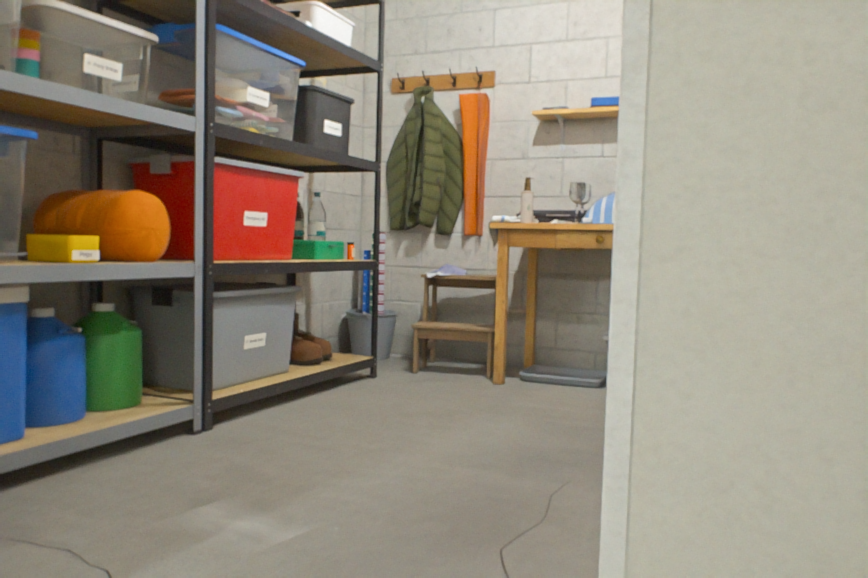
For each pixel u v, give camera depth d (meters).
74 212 2.229
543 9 3.876
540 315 3.961
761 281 0.480
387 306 4.329
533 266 3.876
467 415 2.812
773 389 0.480
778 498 0.482
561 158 3.881
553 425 2.690
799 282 0.471
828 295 0.465
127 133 2.504
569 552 1.563
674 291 0.502
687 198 0.496
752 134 0.478
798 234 0.470
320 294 4.016
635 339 0.514
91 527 1.626
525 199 3.364
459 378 3.601
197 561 1.469
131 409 2.315
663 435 0.509
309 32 2.901
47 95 1.863
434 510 1.789
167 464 2.096
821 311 0.467
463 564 1.489
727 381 0.491
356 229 4.333
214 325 2.584
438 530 1.664
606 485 0.527
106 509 1.736
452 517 1.746
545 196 3.925
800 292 0.471
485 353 4.099
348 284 4.280
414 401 3.039
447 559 1.511
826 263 0.465
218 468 2.072
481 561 1.506
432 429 2.582
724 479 0.495
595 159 3.807
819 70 0.461
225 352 2.660
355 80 4.233
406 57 4.204
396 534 1.634
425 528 1.674
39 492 1.838
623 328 0.517
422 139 4.116
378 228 3.500
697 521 0.503
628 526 0.523
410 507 1.805
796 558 0.480
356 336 4.088
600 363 3.845
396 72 4.233
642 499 0.517
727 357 0.491
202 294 2.440
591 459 2.265
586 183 3.831
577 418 2.813
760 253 0.480
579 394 3.284
